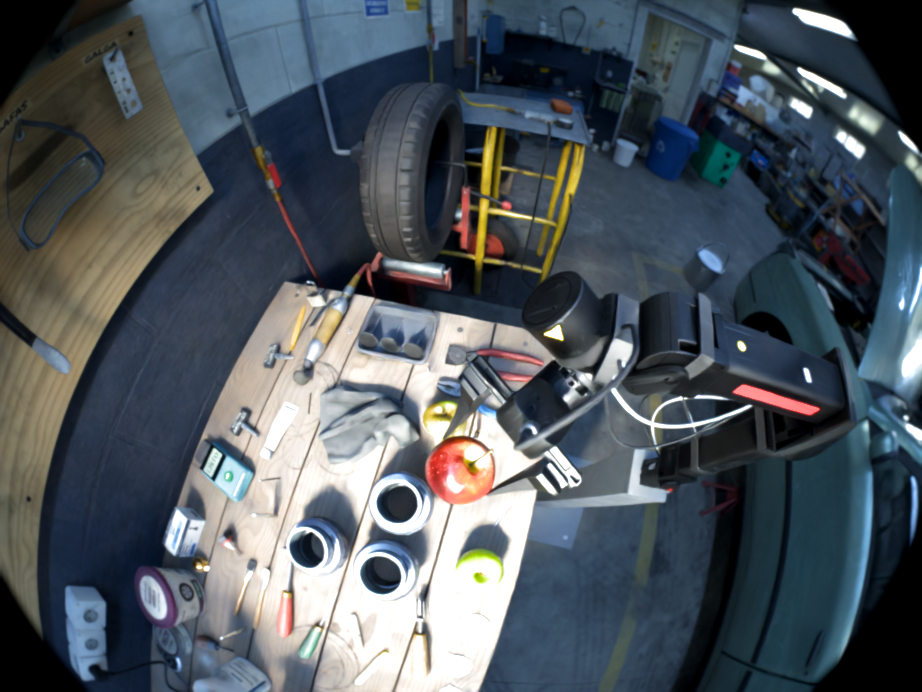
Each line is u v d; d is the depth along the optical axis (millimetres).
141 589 229
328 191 847
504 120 952
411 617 363
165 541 334
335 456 505
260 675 244
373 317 668
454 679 293
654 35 2795
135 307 336
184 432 481
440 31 1152
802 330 680
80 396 230
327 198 855
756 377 151
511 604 966
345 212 984
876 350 293
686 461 353
